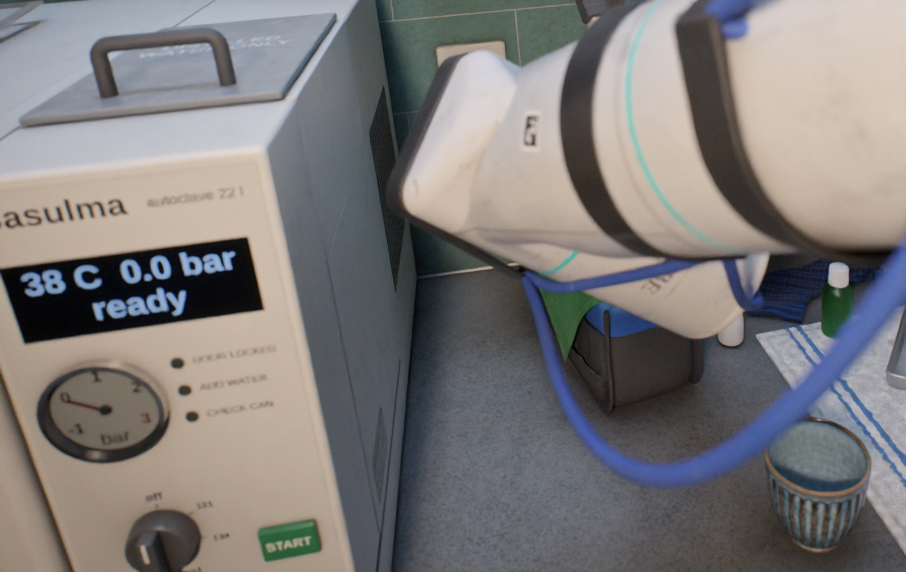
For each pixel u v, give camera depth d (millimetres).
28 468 439
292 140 461
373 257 706
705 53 215
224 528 469
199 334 428
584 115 283
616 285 406
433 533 675
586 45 296
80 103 470
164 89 488
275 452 459
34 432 429
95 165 392
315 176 511
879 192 191
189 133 428
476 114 370
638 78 257
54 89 530
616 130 268
